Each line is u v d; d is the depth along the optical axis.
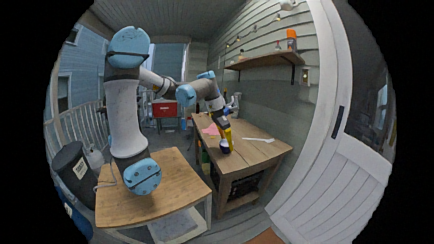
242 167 0.389
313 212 0.287
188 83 0.257
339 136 0.254
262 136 0.686
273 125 0.732
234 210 0.760
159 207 0.202
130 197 0.190
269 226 0.545
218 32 1.522
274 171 0.614
